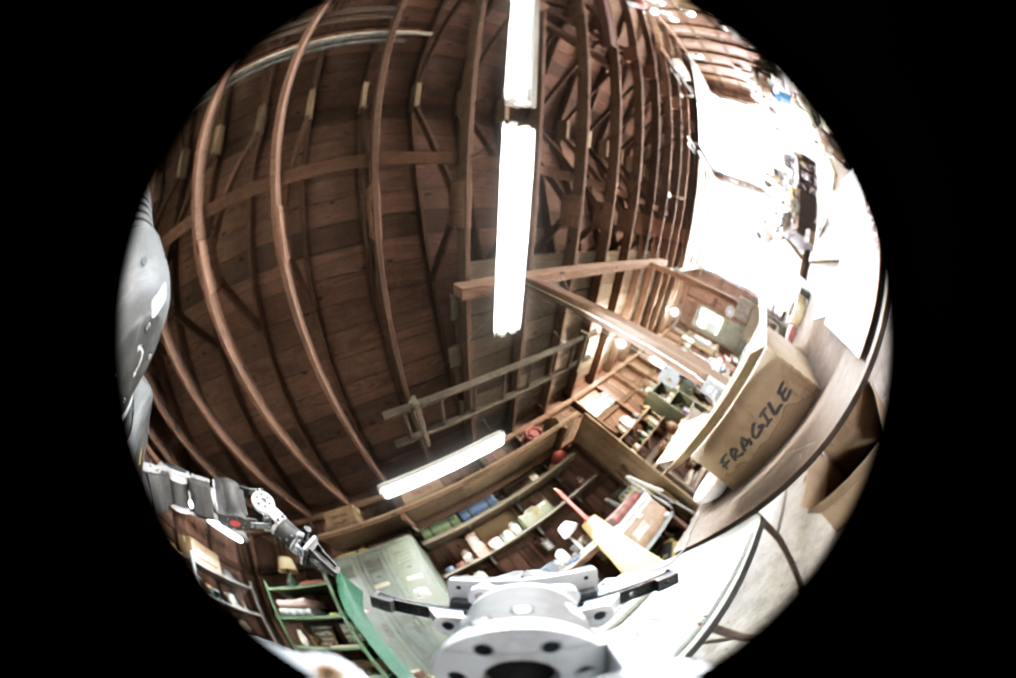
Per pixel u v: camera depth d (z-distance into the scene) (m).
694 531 0.414
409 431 1.722
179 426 0.528
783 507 0.243
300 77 0.661
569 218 2.185
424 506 1.931
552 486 2.647
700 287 2.651
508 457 2.336
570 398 3.870
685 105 2.239
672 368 1.093
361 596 0.221
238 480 1.277
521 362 2.162
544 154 3.044
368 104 1.538
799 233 0.928
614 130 1.823
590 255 2.681
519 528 1.999
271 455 1.618
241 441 1.384
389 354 2.246
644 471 2.185
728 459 0.399
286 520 0.241
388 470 2.493
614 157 2.006
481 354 2.398
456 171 2.390
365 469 2.322
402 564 1.338
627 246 2.902
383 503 2.248
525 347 2.757
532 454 2.722
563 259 2.443
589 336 2.644
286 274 0.965
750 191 3.148
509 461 2.436
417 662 0.483
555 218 3.351
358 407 2.233
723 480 0.406
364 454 1.892
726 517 0.309
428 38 1.005
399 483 1.614
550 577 0.089
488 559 1.812
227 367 1.260
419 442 2.447
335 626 0.650
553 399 3.916
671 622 0.121
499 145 2.563
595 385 4.151
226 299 1.225
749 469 0.339
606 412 3.659
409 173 2.101
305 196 1.541
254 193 0.667
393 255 2.221
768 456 0.293
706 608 0.093
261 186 0.678
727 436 0.406
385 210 2.068
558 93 2.416
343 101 1.319
